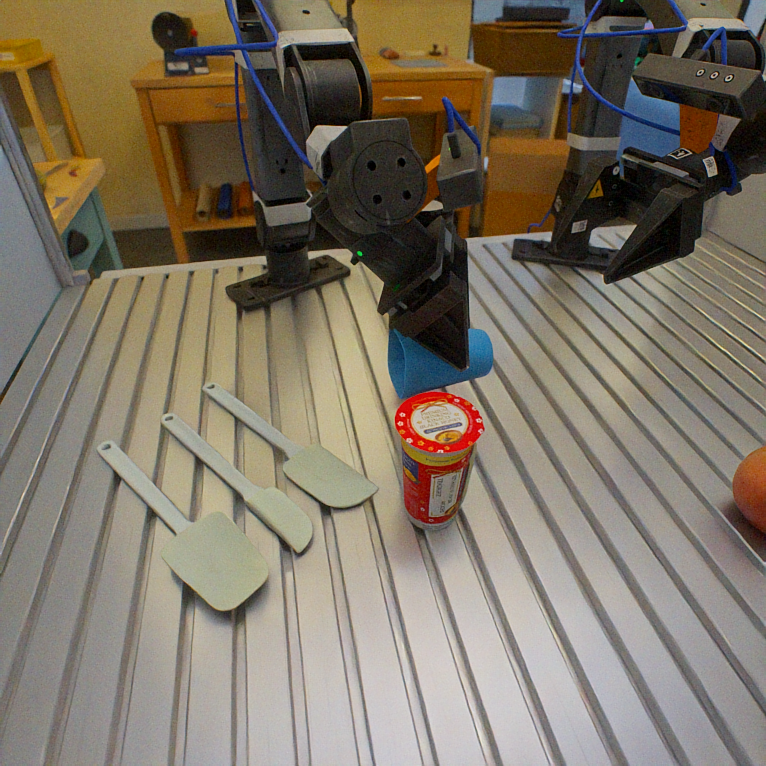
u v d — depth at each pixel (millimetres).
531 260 888
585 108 739
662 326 745
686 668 376
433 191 426
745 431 566
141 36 2325
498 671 368
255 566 415
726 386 628
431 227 500
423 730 349
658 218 470
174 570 407
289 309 756
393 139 359
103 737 333
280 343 688
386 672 367
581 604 408
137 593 419
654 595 415
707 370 653
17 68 1959
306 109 413
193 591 426
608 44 685
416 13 2514
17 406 585
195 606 404
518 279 838
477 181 369
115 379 625
